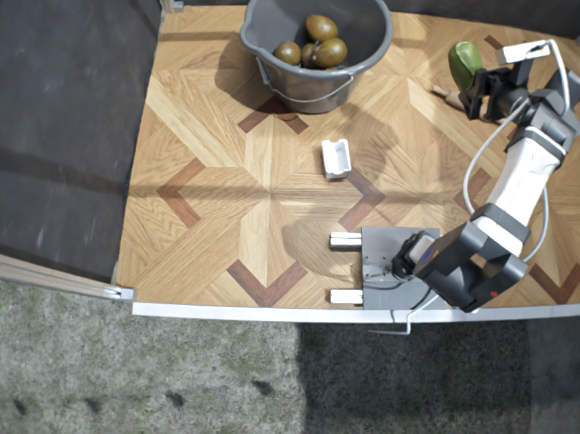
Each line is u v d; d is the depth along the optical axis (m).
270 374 1.528
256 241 0.880
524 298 0.846
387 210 0.907
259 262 0.866
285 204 0.908
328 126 0.973
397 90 1.011
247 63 1.030
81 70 0.664
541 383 1.511
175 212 0.898
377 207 0.909
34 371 1.497
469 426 1.464
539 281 0.859
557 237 0.893
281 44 0.933
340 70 0.736
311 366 1.538
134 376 1.511
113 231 0.835
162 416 1.465
